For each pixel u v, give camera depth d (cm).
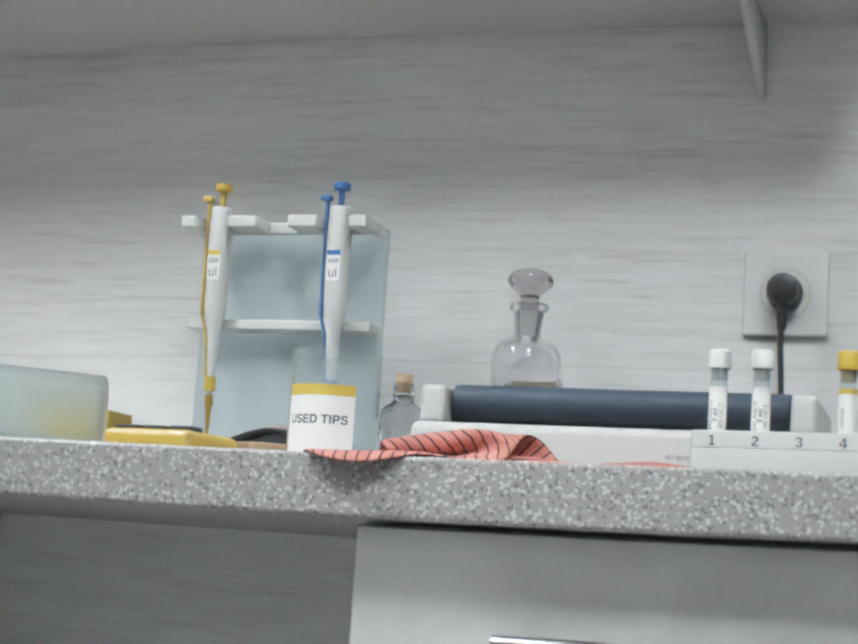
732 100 171.0
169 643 180.8
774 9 166.2
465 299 176.5
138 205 190.7
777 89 169.6
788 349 165.1
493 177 177.8
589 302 172.3
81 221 192.8
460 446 117.4
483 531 110.8
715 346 167.4
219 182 187.9
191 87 191.1
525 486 104.2
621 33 175.9
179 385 185.4
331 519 116.9
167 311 187.3
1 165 197.6
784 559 102.4
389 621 109.7
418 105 181.8
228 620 179.0
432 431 143.4
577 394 144.5
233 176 187.5
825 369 163.6
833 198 166.1
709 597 103.4
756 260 166.6
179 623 180.8
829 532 97.9
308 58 187.0
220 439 128.1
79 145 194.6
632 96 174.4
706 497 100.5
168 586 181.9
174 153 190.3
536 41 178.8
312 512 108.4
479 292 176.2
